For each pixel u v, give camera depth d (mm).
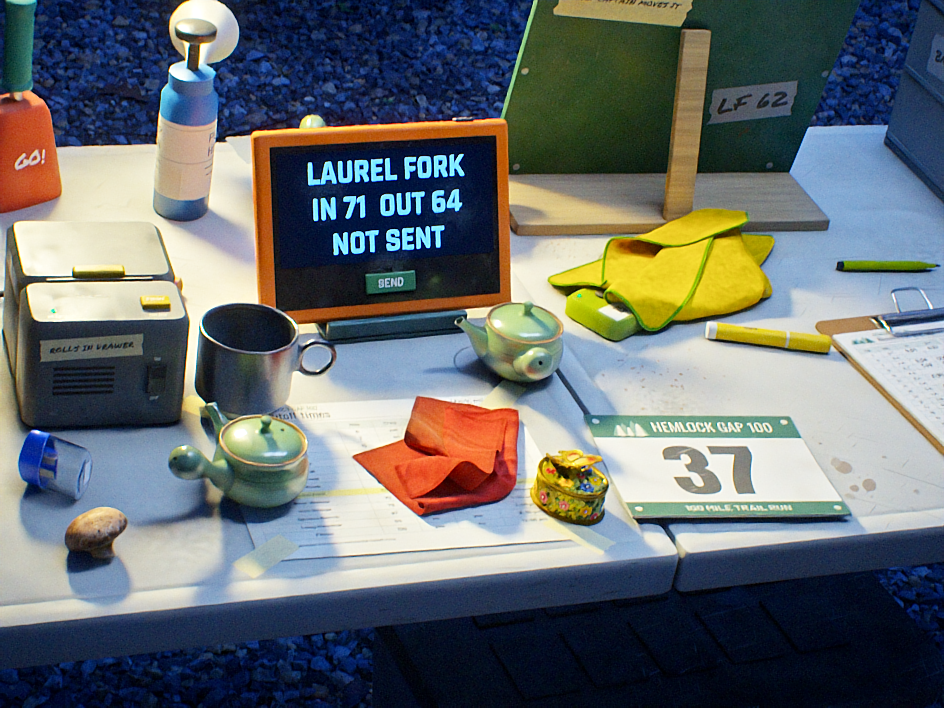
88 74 4138
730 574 1841
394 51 4446
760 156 2405
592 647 2378
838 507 1887
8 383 1872
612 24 2209
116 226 1922
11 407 1842
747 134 2375
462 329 1973
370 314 2030
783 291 2224
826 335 2152
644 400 2003
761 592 2518
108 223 1924
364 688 2738
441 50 4479
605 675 2340
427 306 2053
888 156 2547
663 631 2421
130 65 4195
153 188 2211
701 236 2229
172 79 2096
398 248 2032
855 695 2373
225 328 1892
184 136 2111
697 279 2171
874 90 4660
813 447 1978
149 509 1749
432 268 2050
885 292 2256
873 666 2431
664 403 2004
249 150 2312
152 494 1766
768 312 2182
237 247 2133
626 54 2244
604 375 2031
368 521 1777
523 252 2212
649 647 2393
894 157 2547
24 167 2117
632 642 2403
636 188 2344
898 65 4799
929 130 2481
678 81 2245
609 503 1853
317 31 4454
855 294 2242
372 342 2019
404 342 2027
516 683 2307
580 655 2363
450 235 2053
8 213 2123
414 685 2300
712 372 2065
